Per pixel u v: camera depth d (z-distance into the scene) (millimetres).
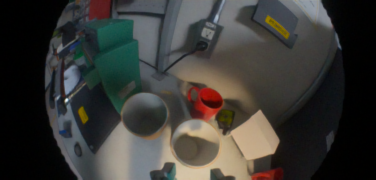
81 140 80
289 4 97
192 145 230
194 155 209
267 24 164
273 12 151
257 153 167
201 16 255
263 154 150
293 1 77
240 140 227
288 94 266
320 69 116
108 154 118
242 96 371
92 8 139
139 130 212
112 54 117
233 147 253
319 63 112
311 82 173
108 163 98
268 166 189
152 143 202
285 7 114
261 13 155
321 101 100
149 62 461
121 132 185
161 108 207
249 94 352
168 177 55
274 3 129
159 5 241
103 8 213
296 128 206
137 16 319
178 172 162
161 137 224
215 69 351
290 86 246
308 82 185
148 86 341
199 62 359
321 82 127
